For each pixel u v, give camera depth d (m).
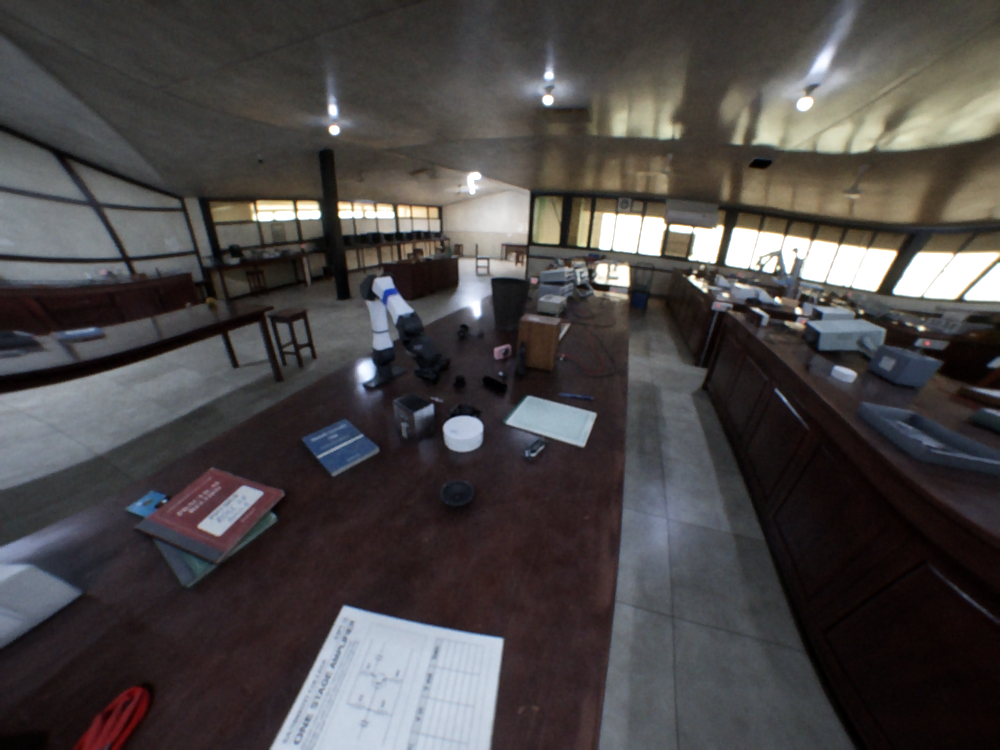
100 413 2.375
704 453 2.310
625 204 7.132
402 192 9.652
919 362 1.428
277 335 3.238
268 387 2.950
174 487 0.701
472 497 0.719
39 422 2.232
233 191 5.584
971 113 2.670
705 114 3.061
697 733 0.896
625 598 1.348
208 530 0.581
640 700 0.988
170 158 3.754
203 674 0.392
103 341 1.893
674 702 0.976
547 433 1.002
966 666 0.697
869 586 0.904
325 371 3.315
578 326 2.083
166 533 0.560
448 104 3.428
